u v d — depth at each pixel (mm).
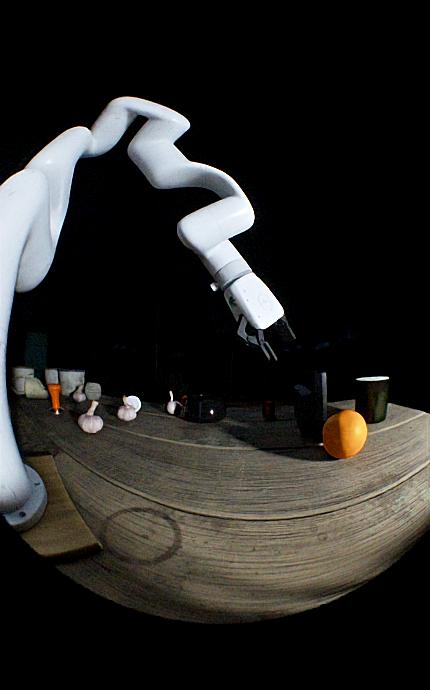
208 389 5477
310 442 238
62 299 13470
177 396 3247
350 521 56
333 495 100
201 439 293
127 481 138
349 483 108
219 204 210
